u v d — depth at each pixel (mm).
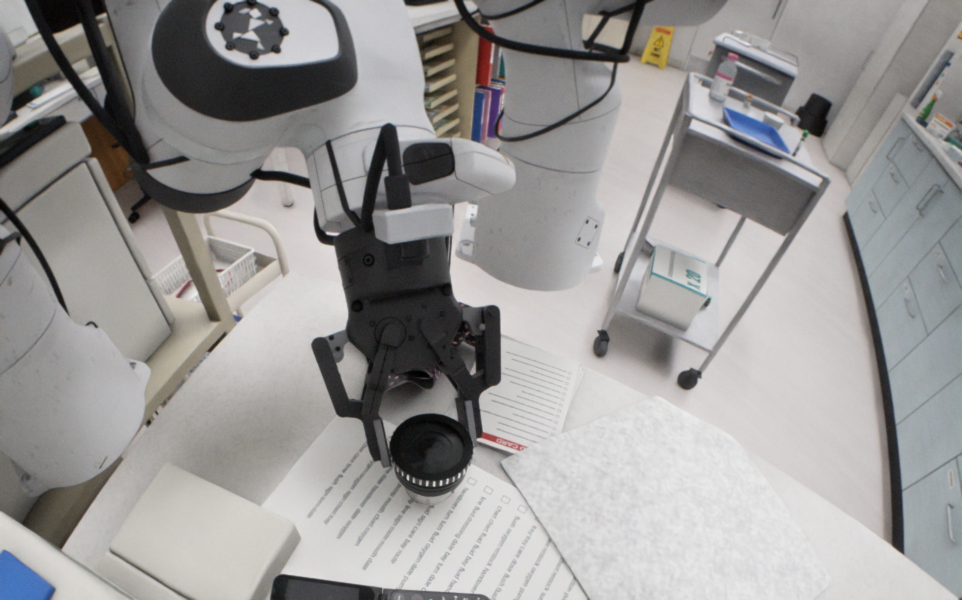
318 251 1787
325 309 455
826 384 1594
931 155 1176
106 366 360
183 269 1032
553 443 390
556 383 415
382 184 211
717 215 2007
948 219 1094
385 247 229
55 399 317
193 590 328
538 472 384
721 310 1705
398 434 334
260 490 386
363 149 202
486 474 389
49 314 276
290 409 412
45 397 308
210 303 628
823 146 2775
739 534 370
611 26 2948
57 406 322
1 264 217
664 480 386
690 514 376
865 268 1796
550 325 1625
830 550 369
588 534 369
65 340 301
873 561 366
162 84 139
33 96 1257
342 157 207
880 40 1885
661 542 367
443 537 371
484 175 200
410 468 325
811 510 382
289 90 159
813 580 357
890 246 1551
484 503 380
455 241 1801
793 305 1763
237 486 388
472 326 304
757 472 391
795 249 1959
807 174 731
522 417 402
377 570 363
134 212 1925
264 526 342
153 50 127
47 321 276
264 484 388
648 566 361
